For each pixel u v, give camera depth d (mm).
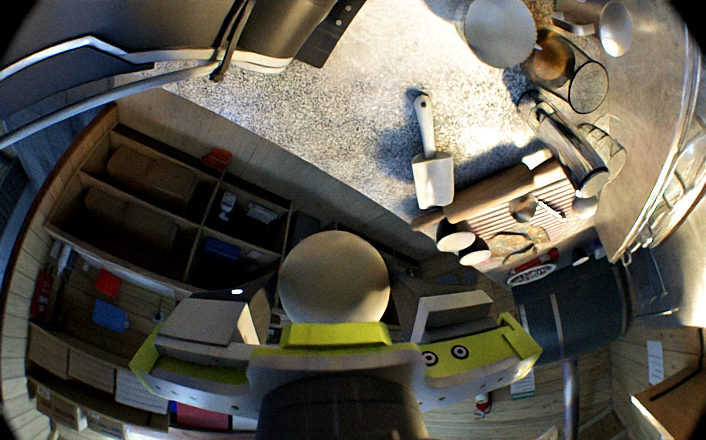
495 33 149
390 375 57
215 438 991
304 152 341
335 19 158
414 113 277
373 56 208
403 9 154
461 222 452
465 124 283
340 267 138
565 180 351
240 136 1245
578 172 152
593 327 678
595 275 725
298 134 309
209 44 64
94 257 678
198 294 98
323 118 287
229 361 65
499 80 211
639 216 195
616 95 134
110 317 788
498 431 1317
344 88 248
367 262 145
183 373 60
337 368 54
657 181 111
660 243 248
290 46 92
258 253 1499
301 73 226
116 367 607
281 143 322
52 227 434
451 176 328
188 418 987
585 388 893
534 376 1347
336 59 212
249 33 73
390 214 2023
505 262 712
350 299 132
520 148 306
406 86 242
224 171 1464
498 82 214
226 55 69
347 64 218
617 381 593
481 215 485
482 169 361
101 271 794
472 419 1583
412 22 167
